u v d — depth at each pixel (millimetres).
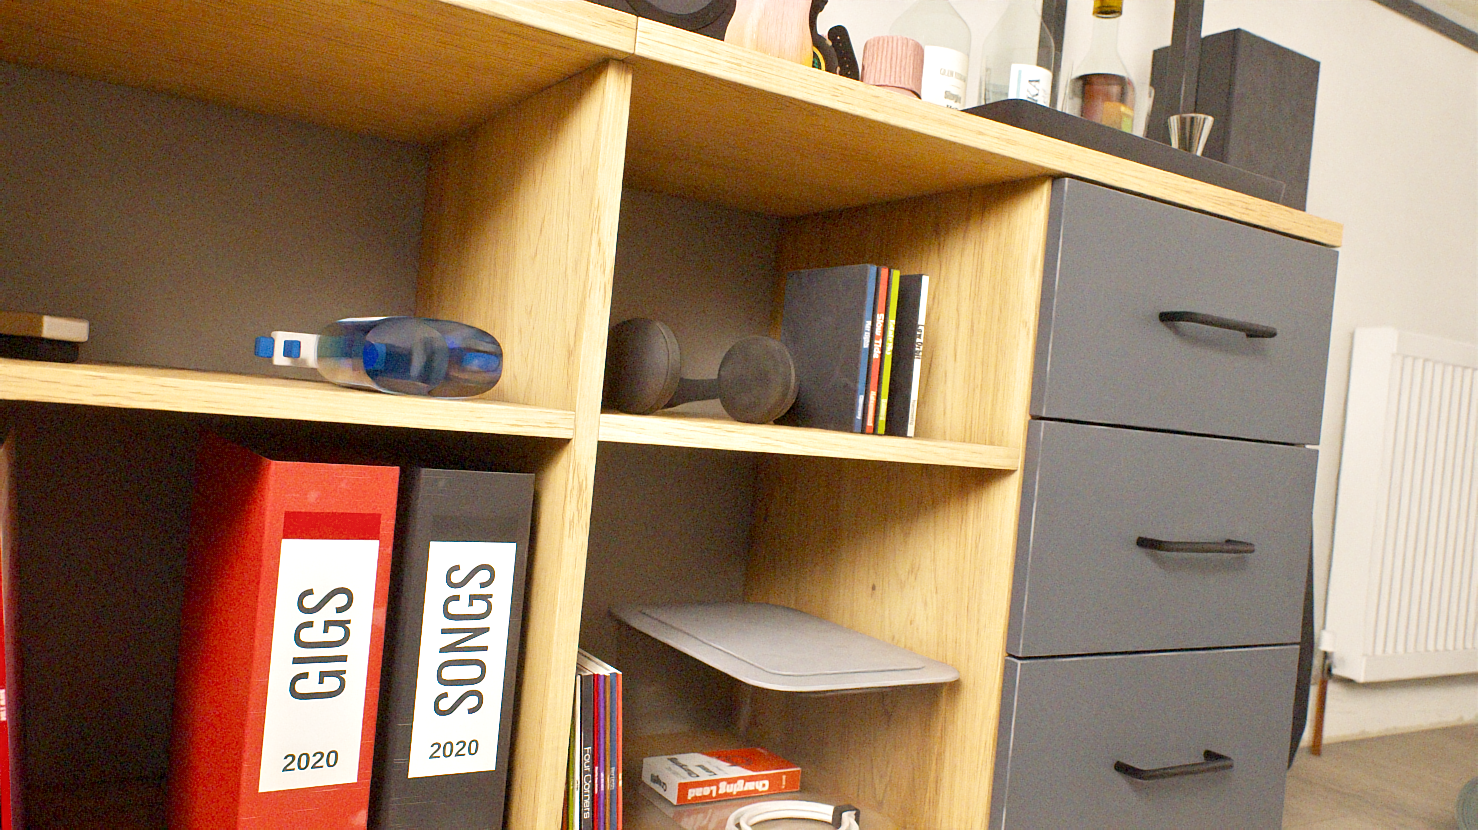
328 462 829
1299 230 1111
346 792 704
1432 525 1975
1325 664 1879
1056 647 965
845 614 1142
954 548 1015
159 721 995
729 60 762
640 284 1217
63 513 947
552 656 741
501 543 746
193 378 648
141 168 963
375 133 1047
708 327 1264
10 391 575
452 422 697
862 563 1125
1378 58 1974
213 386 625
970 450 925
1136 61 1649
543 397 789
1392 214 2026
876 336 940
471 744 743
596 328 744
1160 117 1591
